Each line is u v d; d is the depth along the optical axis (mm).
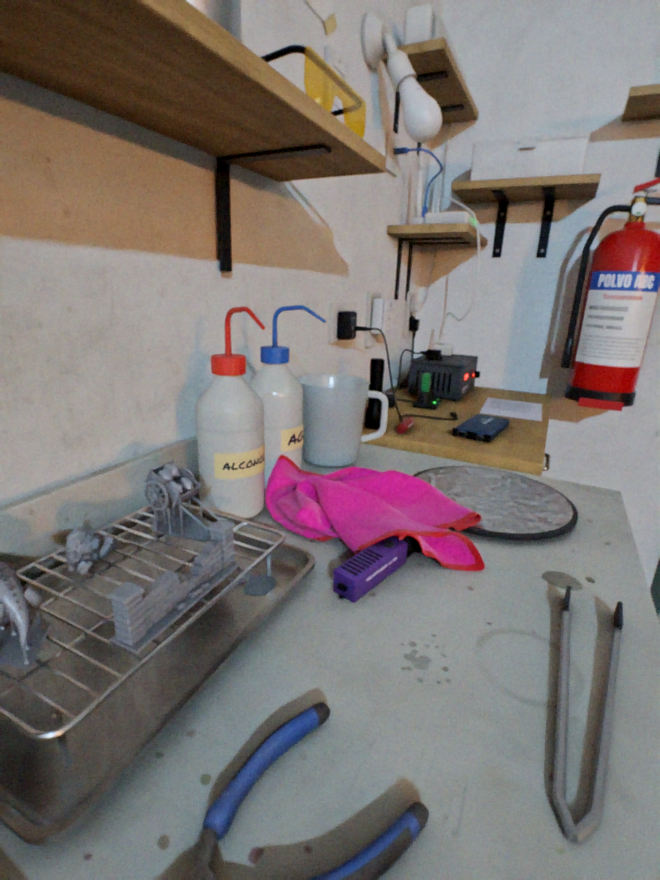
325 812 216
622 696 285
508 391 1235
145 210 445
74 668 290
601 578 409
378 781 231
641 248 926
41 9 236
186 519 385
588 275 1032
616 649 313
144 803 216
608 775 236
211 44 276
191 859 195
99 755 236
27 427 378
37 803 212
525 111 1087
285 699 277
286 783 228
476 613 359
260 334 655
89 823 206
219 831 198
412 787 228
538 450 757
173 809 214
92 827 205
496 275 1213
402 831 197
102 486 425
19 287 354
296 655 311
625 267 945
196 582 301
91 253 403
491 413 987
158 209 459
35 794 215
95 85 329
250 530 473
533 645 327
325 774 233
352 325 850
